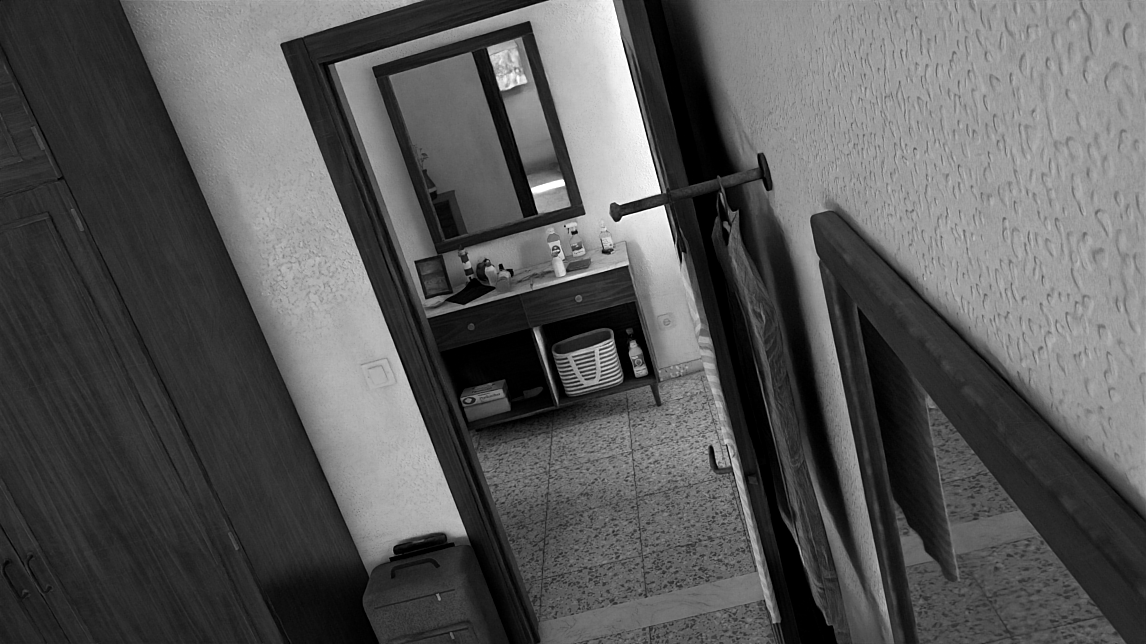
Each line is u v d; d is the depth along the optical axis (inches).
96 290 80.93
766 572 55.79
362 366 109.11
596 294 170.16
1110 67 14.20
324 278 105.63
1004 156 19.23
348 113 103.47
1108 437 17.75
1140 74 13.43
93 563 90.87
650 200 55.61
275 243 104.14
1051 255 18.19
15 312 81.59
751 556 130.53
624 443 170.61
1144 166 13.98
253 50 96.78
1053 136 16.75
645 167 175.13
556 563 141.77
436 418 111.39
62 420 85.35
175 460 86.89
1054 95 16.29
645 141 173.40
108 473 87.33
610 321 185.71
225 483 90.90
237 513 91.66
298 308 106.88
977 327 23.90
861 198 33.05
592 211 178.04
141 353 83.05
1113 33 13.86
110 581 91.62
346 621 109.65
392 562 115.86
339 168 100.70
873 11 25.69
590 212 178.11
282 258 104.76
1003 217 20.16
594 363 177.54
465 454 114.91
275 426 104.72
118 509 88.72
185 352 89.90
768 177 54.29
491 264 175.50
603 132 172.76
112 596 92.25
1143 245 14.61
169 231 92.82
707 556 133.25
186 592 92.13
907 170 26.47
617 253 173.42
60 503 88.45
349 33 95.77
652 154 95.65
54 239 79.28
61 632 93.77
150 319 85.38
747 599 122.53
